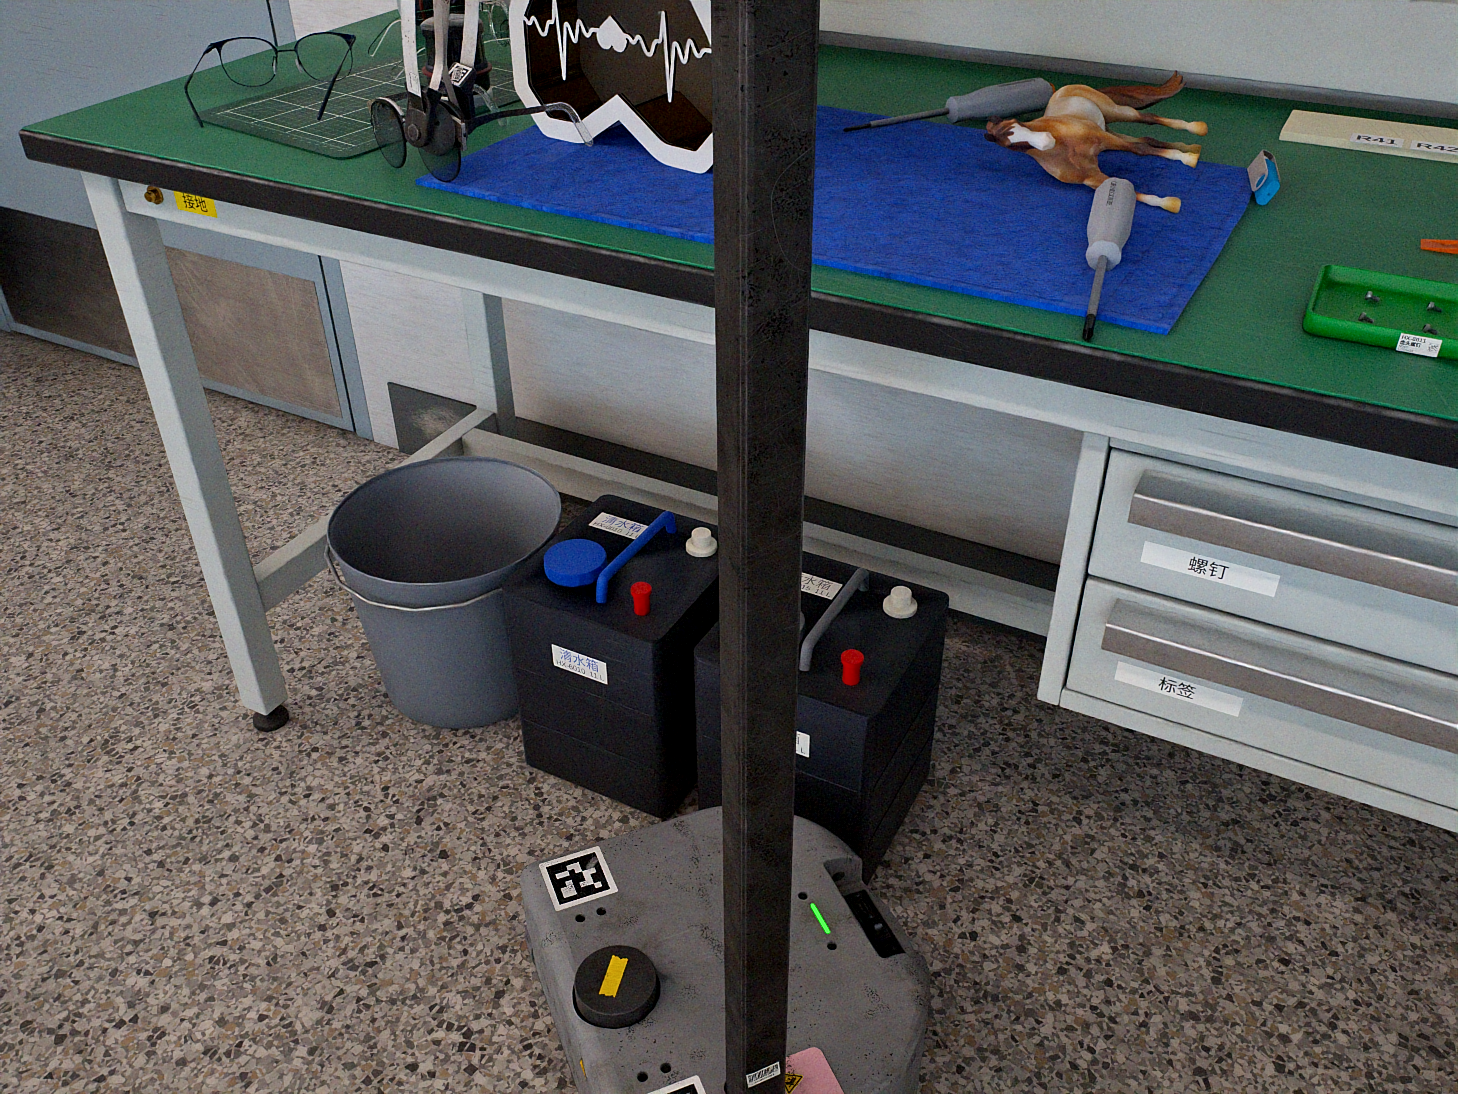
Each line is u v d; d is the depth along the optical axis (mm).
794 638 723
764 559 682
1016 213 942
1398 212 947
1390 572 781
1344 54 1121
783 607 706
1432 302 794
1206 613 897
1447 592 770
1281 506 822
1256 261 874
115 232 1215
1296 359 754
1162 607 911
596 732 1430
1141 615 907
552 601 1361
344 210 1012
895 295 835
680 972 1103
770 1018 923
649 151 1042
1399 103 1193
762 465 647
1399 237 907
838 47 1361
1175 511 829
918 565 1514
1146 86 1063
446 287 1905
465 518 1683
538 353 1884
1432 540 789
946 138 1089
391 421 2125
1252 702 916
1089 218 877
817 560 1417
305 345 2127
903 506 1710
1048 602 1452
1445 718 817
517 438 1894
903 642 1298
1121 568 910
